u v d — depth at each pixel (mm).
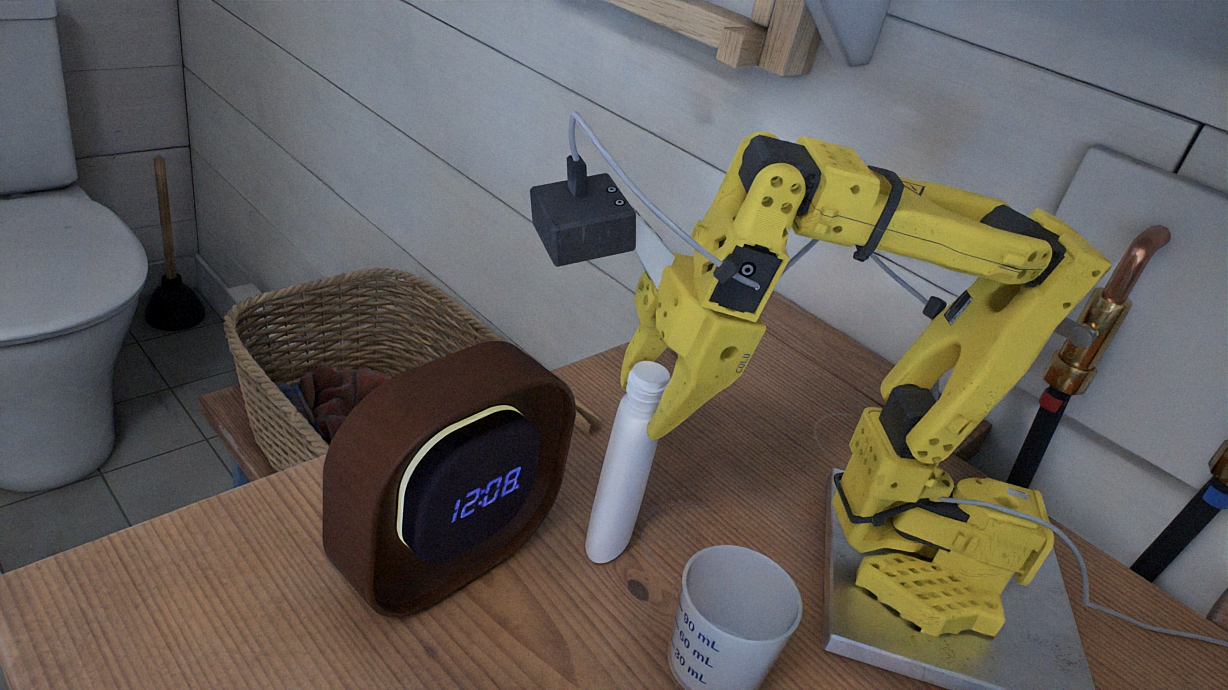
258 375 1074
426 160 1330
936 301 499
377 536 454
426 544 457
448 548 474
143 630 448
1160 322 624
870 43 739
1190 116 595
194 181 2135
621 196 419
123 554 485
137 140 2005
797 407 724
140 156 2028
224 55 1799
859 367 797
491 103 1173
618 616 510
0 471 1587
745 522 596
